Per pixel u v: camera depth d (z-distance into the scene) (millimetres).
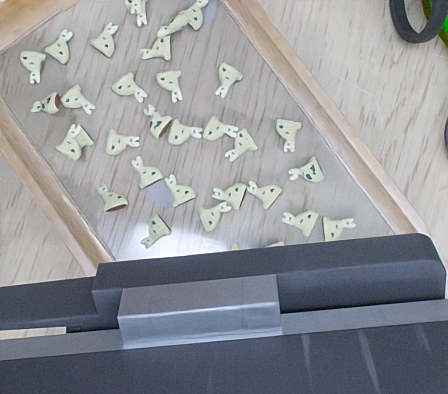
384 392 84
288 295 102
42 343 100
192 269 103
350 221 294
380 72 305
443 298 102
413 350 90
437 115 302
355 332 94
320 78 306
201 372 90
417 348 90
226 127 298
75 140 298
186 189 297
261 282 98
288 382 87
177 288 99
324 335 94
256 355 92
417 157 301
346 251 102
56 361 95
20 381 93
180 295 98
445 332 92
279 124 297
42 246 307
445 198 298
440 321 94
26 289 111
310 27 308
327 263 100
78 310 105
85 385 91
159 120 300
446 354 88
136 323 95
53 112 301
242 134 298
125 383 90
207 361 92
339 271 99
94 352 96
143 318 95
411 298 102
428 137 301
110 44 305
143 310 96
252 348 93
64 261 306
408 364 88
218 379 89
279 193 295
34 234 307
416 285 101
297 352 92
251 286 98
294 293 101
